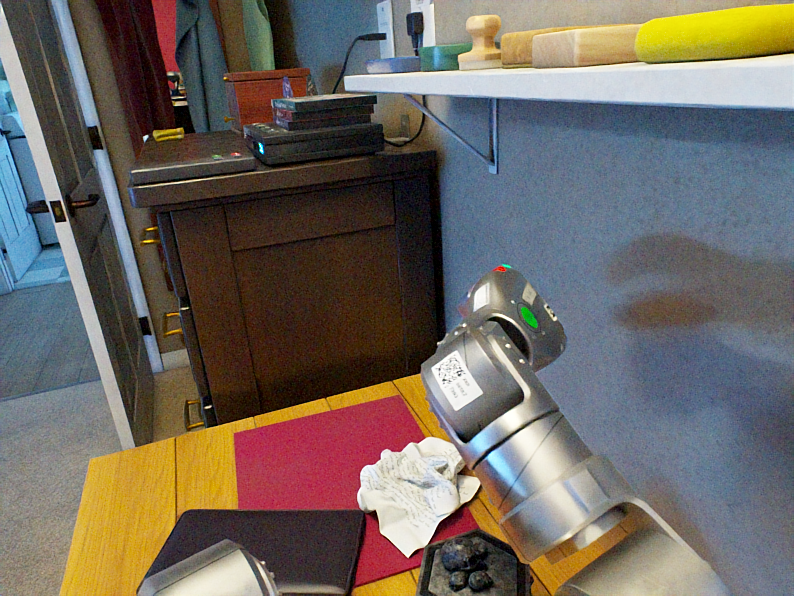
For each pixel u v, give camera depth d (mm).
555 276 710
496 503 298
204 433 897
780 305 438
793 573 477
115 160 2358
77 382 2643
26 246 4437
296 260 937
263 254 914
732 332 483
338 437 857
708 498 545
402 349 1068
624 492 278
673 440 573
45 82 1617
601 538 317
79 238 1581
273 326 959
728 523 529
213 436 887
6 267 3895
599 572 261
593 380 678
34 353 2974
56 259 4587
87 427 2294
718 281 486
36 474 2039
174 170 805
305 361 1002
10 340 3151
